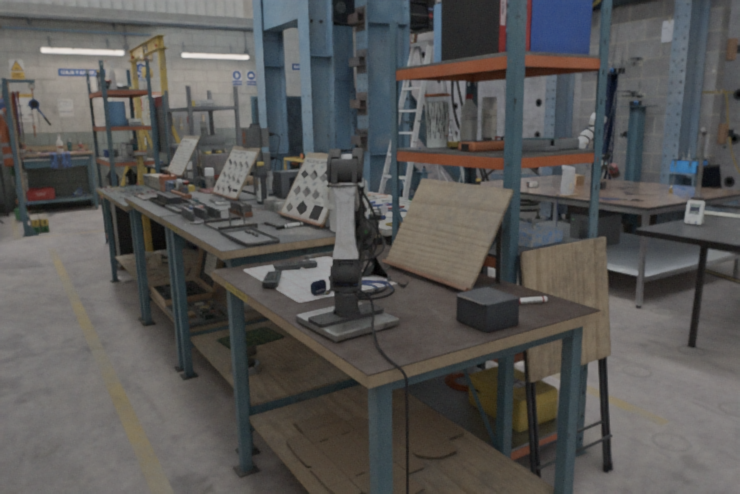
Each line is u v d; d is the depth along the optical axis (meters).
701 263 3.312
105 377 3.170
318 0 7.345
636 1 6.352
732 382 2.961
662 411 2.689
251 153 3.566
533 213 8.129
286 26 8.128
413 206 2.155
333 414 2.270
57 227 7.807
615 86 6.506
